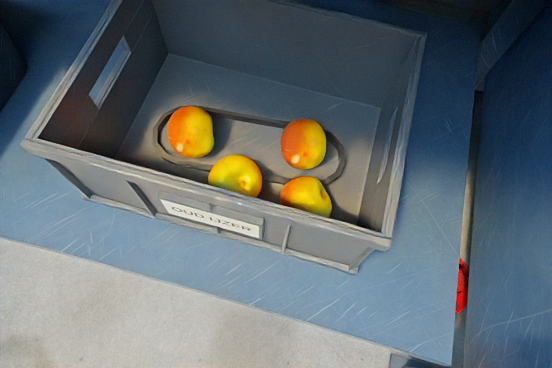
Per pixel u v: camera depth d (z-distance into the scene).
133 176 0.402
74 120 0.463
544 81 0.578
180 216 0.529
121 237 0.546
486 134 0.714
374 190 0.490
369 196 0.514
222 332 0.690
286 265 0.543
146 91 0.620
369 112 0.636
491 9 0.753
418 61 0.484
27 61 0.656
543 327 0.442
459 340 0.708
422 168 0.617
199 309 0.703
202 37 0.605
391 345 0.509
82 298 0.701
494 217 0.603
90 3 0.715
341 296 0.530
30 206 0.557
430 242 0.569
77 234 0.545
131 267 0.531
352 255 0.477
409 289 0.539
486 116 0.737
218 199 0.397
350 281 0.539
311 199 0.489
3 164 0.581
